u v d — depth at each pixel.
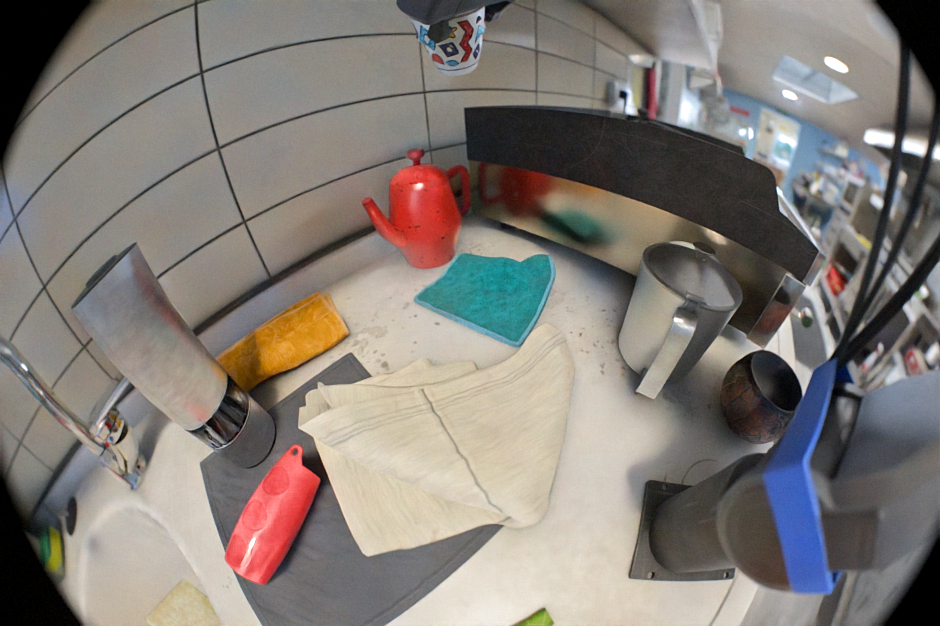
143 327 0.086
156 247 0.178
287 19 0.151
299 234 0.328
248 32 0.131
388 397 0.208
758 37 0.747
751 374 0.166
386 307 0.336
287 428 0.215
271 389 0.248
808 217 2.614
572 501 0.172
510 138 0.332
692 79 1.409
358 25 0.215
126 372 0.079
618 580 0.123
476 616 0.115
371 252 0.414
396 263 0.409
